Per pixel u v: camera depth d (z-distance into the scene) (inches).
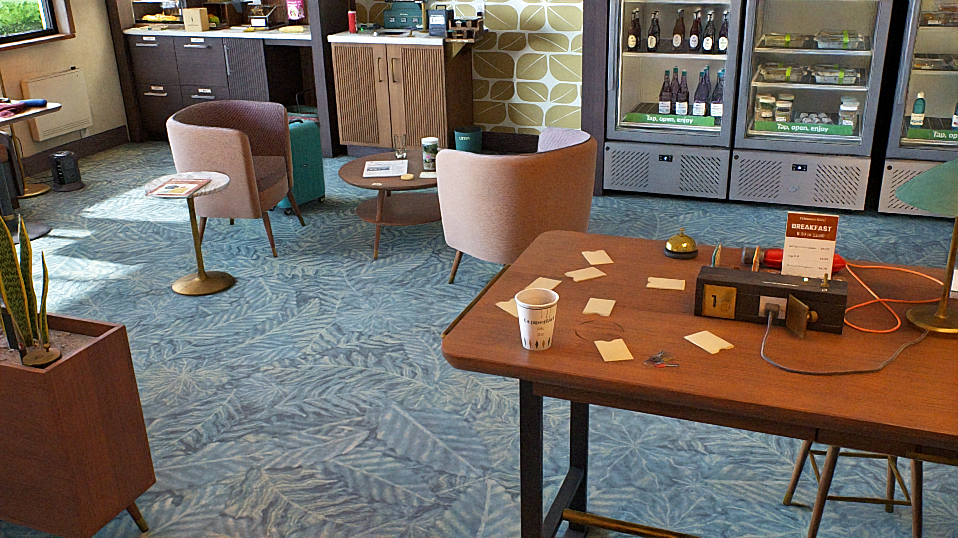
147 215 222.17
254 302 171.33
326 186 241.17
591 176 162.90
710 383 67.81
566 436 125.69
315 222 213.87
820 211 211.60
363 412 133.08
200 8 270.83
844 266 86.19
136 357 151.45
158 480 118.53
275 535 107.51
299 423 130.71
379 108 257.34
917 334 74.38
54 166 241.34
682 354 72.22
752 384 67.50
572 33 250.06
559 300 82.60
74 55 269.31
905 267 87.67
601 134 220.37
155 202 231.94
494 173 153.16
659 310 80.03
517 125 266.06
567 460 120.30
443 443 124.87
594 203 221.64
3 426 94.33
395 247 196.83
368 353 150.57
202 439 127.44
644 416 130.00
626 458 120.37
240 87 272.07
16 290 95.24
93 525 97.74
